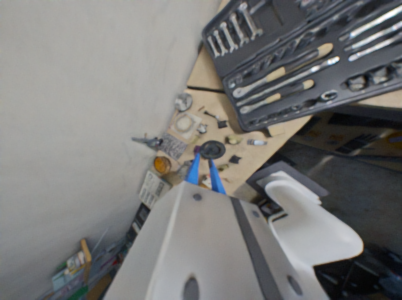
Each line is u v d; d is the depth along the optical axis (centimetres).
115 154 45.4
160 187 63.6
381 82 20.2
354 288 58.5
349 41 21.2
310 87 25.7
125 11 23.7
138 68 32.1
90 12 20.7
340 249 14.0
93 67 25.5
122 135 42.2
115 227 92.2
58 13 18.6
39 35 18.6
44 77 21.5
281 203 25.8
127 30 25.7
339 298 60.2
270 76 27.8
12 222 33.4
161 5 27.3
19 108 21.7
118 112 35.8
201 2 33.3
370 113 24.9
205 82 42.5
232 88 34.3
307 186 34.8
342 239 14.1
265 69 29.1
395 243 70.9
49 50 20.1
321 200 87.9
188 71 45.9
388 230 71.8
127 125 41.1
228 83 34.9
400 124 49.4
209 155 45.1
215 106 41.3
